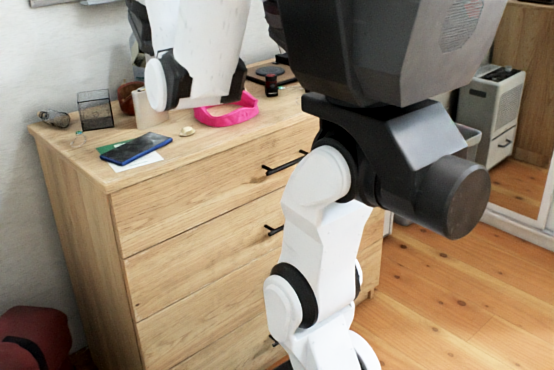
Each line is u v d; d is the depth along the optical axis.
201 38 0.668
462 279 2.046
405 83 0.652
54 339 1.265
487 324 1.823
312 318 1.033
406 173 0.720
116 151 1.141
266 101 1.424
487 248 2.220
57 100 1.387
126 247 1.126
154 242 1.173
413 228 2.376
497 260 2.143
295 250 1.030
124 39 1.456
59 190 1.336
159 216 1.158
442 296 1.963
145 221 1.137
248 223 1.355
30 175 1.405
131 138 1.230
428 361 1.687
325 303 1.037
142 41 0.985
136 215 1.117
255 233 1.386
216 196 1.251
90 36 1.389
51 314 1.292
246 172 1.290
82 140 1.230
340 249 0.994
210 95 0.741
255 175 1.315
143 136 1.210
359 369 1.153
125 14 1.433
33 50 1.303
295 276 1.034
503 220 2.291
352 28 0.670
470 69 0.737
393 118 0.735
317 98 0.831
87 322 1.588
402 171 0.725
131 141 1.187
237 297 1.423
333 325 1.131
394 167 0.735
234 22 0.662
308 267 1.012
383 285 2.034
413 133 0.738
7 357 1.146
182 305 1.295
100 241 1.209
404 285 2.029
